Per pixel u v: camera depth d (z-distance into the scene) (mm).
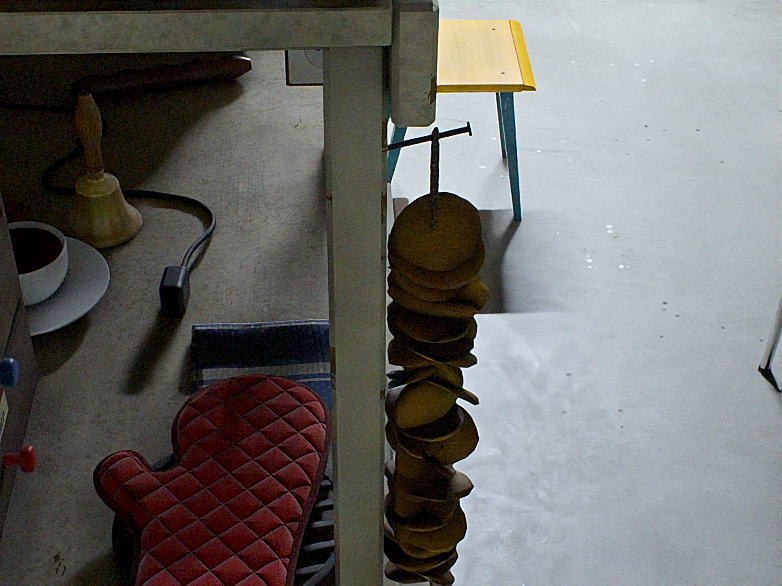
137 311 1287
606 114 3419
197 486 1043
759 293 2835
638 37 3759
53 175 1474
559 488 2380
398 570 841
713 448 2464
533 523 2314
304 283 1324
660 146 3299
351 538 802
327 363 1220
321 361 1221
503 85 2806
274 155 1511
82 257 1331
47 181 1464
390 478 792
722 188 3153
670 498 2364
